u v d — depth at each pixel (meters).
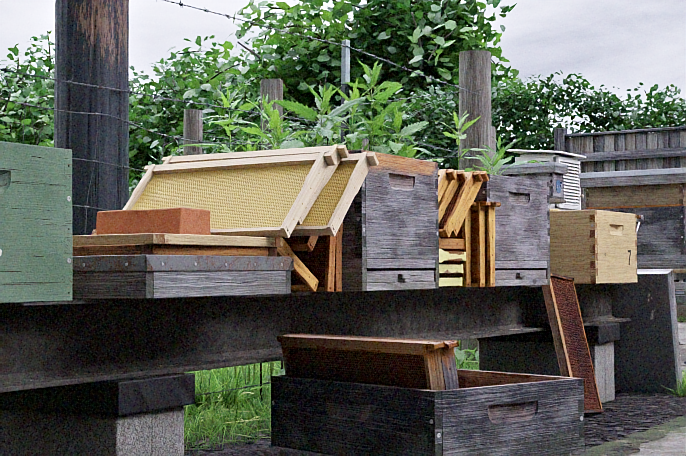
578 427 2.549
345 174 2.709
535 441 2.469
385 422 2.407
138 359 2.444
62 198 2.025
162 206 2.740
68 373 2.264
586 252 4.202
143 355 2.457
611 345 4.528
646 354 4.799
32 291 1.962
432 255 3.153
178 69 45.460
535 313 4.160
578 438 2.548
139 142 44.281
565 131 12.165
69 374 2.264
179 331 2.555
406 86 20.745
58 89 3.562
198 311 2.610
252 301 2.773
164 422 2.365
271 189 2.637
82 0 3.531
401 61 20.906
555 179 9.759
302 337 2.626
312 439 2.579
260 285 2.460
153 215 2.521
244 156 2.817
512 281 3.677
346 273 2.842
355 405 2.491
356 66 21.519
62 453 2.310
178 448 2.398
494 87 13.410
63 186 2.028
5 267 1.915
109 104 3.543
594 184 6.557
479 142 5.662
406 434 2.360
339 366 2.550
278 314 2.863
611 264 4.311
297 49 20.966
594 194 6.580
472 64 5.677
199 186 2.748
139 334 2.448
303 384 2.605
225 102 5.371
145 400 2.294
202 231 2.549
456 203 3.366
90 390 2.267
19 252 1.941
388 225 2.942
